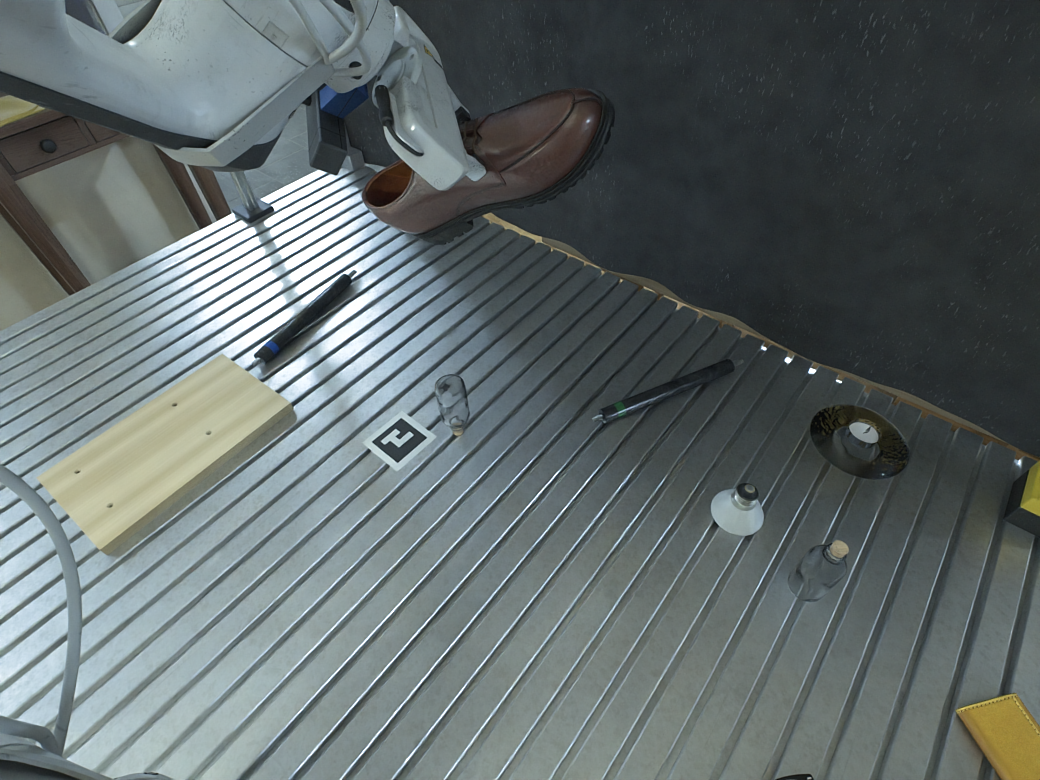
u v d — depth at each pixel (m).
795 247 0.774
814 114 0.667
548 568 0.656
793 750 0.534
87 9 1.613
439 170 0.509
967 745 0.533
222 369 0.858
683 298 0.956
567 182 0.605
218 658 0.608
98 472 0.741
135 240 1.992
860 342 0.802
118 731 0.558
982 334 0.700
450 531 0.690
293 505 0.719
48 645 0.614
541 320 0.935
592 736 0.545
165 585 0.655
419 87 0.523
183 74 0.357
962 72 0.557
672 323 0.922
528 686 0.575
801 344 0.855
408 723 0.556
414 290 0.995
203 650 0.607
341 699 0.572
